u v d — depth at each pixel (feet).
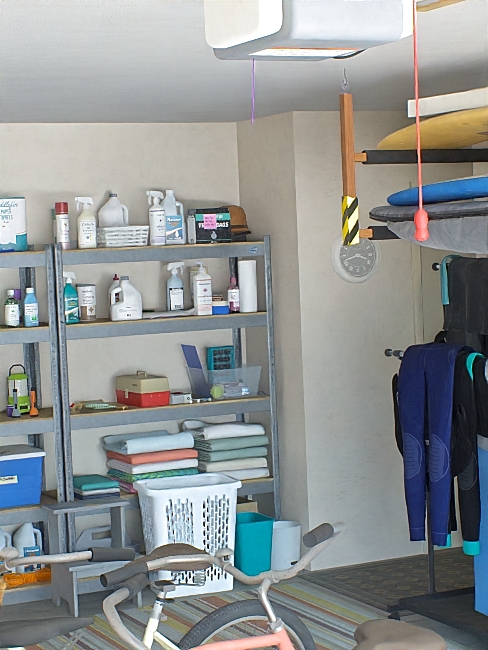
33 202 26.236
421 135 19.118
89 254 25.167
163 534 24.613
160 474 25.936
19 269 26.145
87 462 26.843
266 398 26.728
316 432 26.322
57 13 13.839
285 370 26.754
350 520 26.687
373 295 26.735
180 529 25.759
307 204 26.087
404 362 21.679
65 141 26.455
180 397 26.252
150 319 25.717
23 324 25.821
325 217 26.252
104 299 26.877
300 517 26.595
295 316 26.282
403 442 21.513
